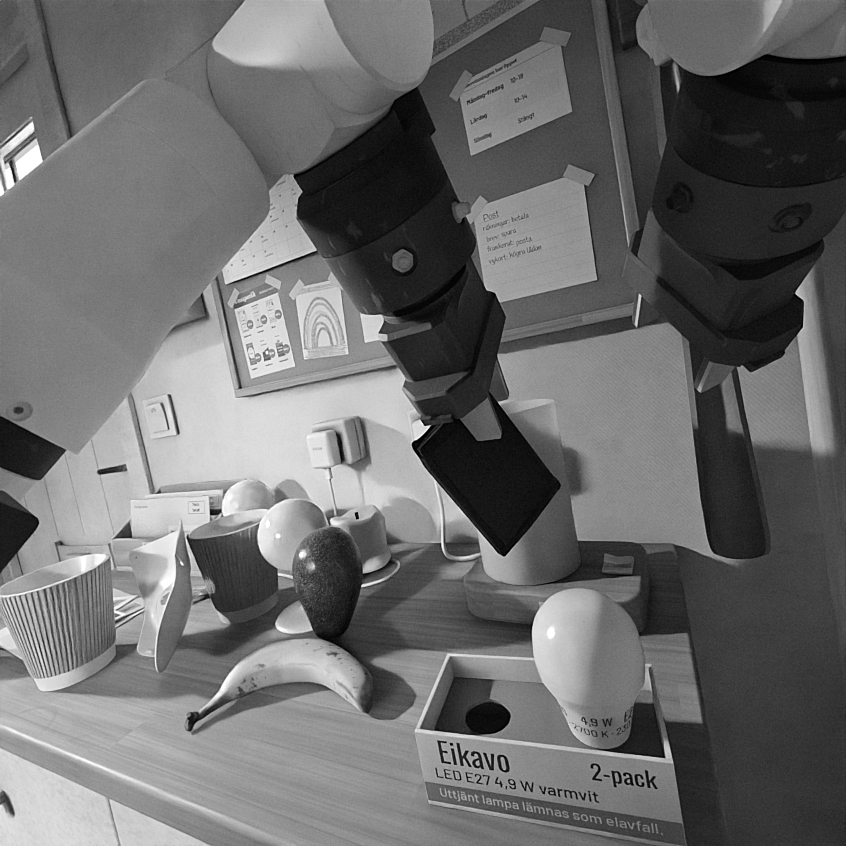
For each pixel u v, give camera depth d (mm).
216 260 184
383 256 244
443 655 405
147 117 160
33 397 134
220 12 707
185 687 432
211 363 831
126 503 1211
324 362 703
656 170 487
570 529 443
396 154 225
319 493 762
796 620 491
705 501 456
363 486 720
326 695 382
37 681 472
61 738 393
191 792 310
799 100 174
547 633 249
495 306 335
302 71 192
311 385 736
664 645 364
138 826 375
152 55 783
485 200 558
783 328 264
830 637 480
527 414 419
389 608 506
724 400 454
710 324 277
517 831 244
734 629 518
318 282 686
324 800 284
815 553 475
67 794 427
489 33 529
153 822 363
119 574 808
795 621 491
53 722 417
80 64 868
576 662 234
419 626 458
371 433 698
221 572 524
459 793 260
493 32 527
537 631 256
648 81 478
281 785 302
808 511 472
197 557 532
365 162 227
